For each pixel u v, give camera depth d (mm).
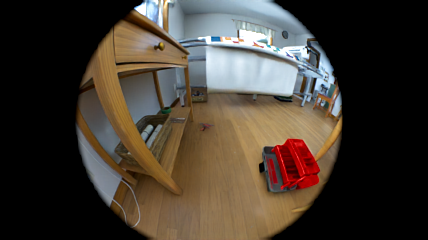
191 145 741
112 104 102
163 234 181
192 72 2487
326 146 267
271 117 1100
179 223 252
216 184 458
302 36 1255
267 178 393
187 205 345
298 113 1201
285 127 887
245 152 655
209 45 761
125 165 327
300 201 236
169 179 300
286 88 1099
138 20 92
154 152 343
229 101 1612
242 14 1412
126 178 330
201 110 1312
